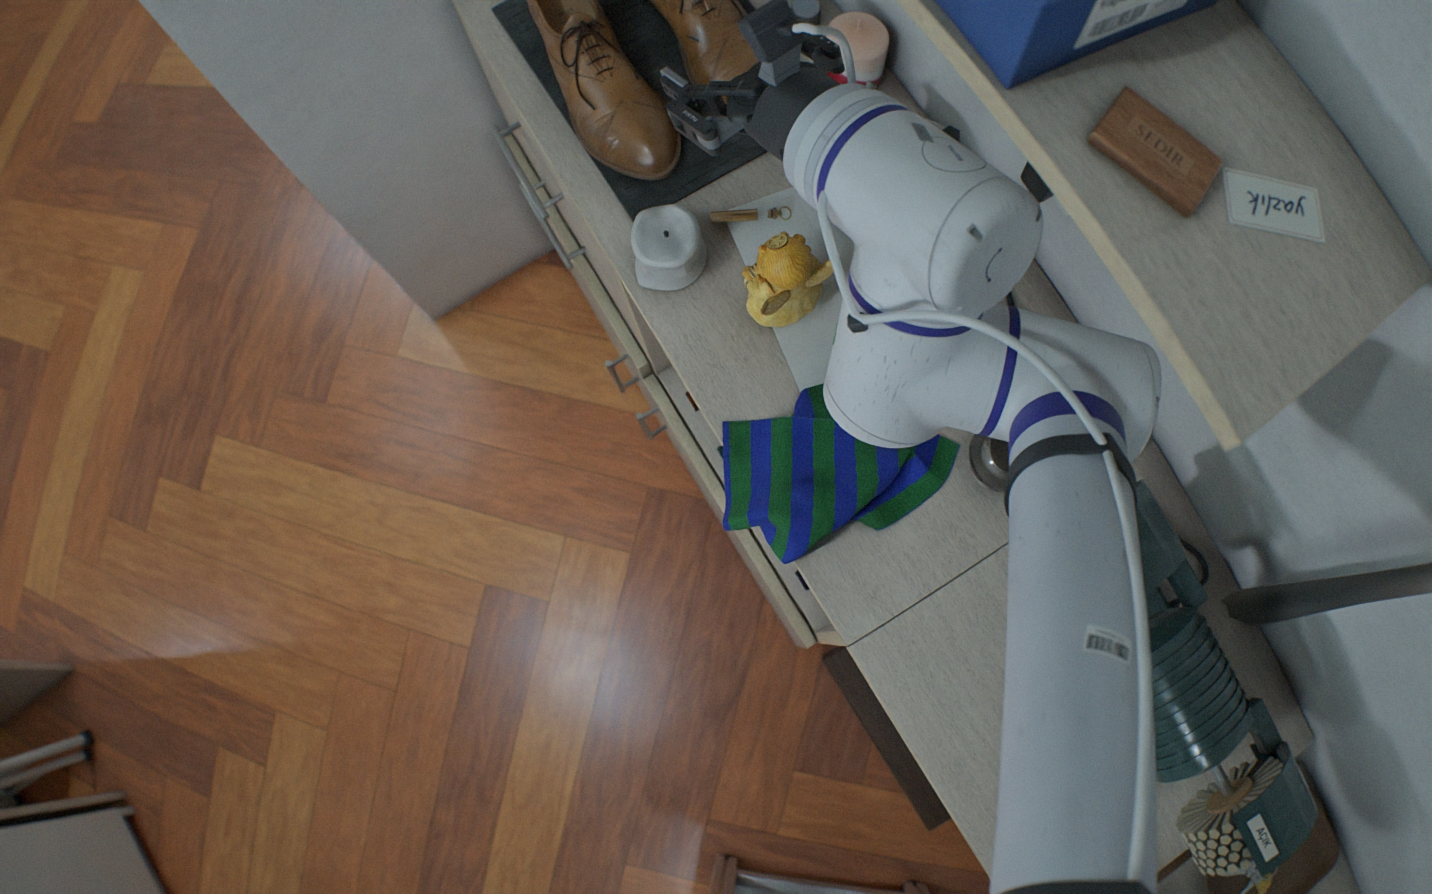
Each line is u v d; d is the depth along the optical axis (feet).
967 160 1.898
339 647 5.897
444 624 5.923
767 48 2.046
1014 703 1.576
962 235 1.818
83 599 5.976
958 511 3.117
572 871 5.585
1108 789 1.338
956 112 3.197
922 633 3.039
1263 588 2.575
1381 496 2.031
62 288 6.519
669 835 5.630
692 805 5.668
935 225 1.853
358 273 6.430
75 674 5.854
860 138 1.981
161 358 6.350
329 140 4.044
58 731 5.758
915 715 2.985
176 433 6.224
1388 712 2.361
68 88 6.983
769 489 3.086
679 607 5.923
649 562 5.983
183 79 6.893
